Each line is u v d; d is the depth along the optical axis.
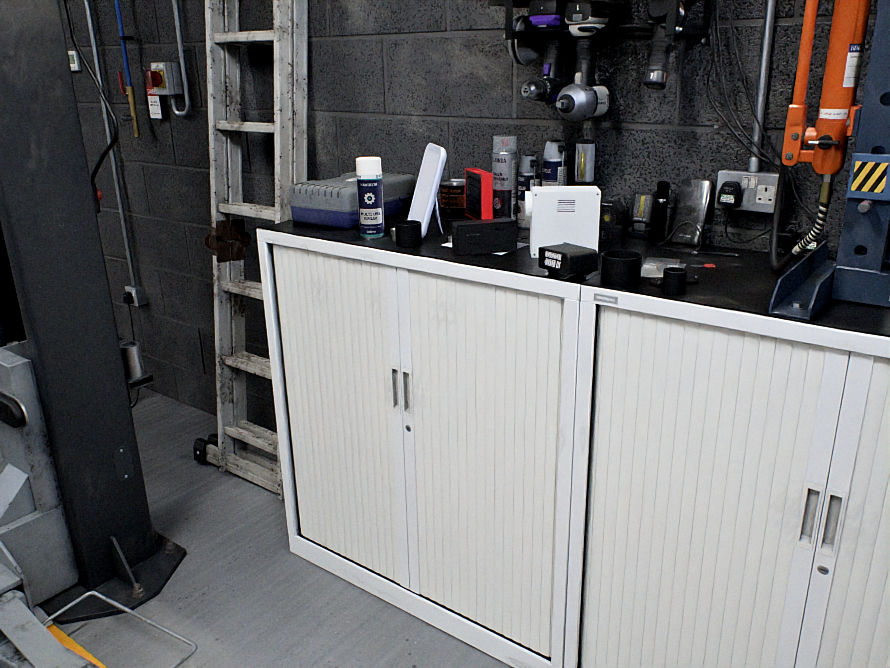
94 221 2.067
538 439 1.741
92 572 2.272
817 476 1.373
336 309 2.028
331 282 2.011
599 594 1.765
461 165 2.234
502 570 1.935
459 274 1.722
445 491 1.976
